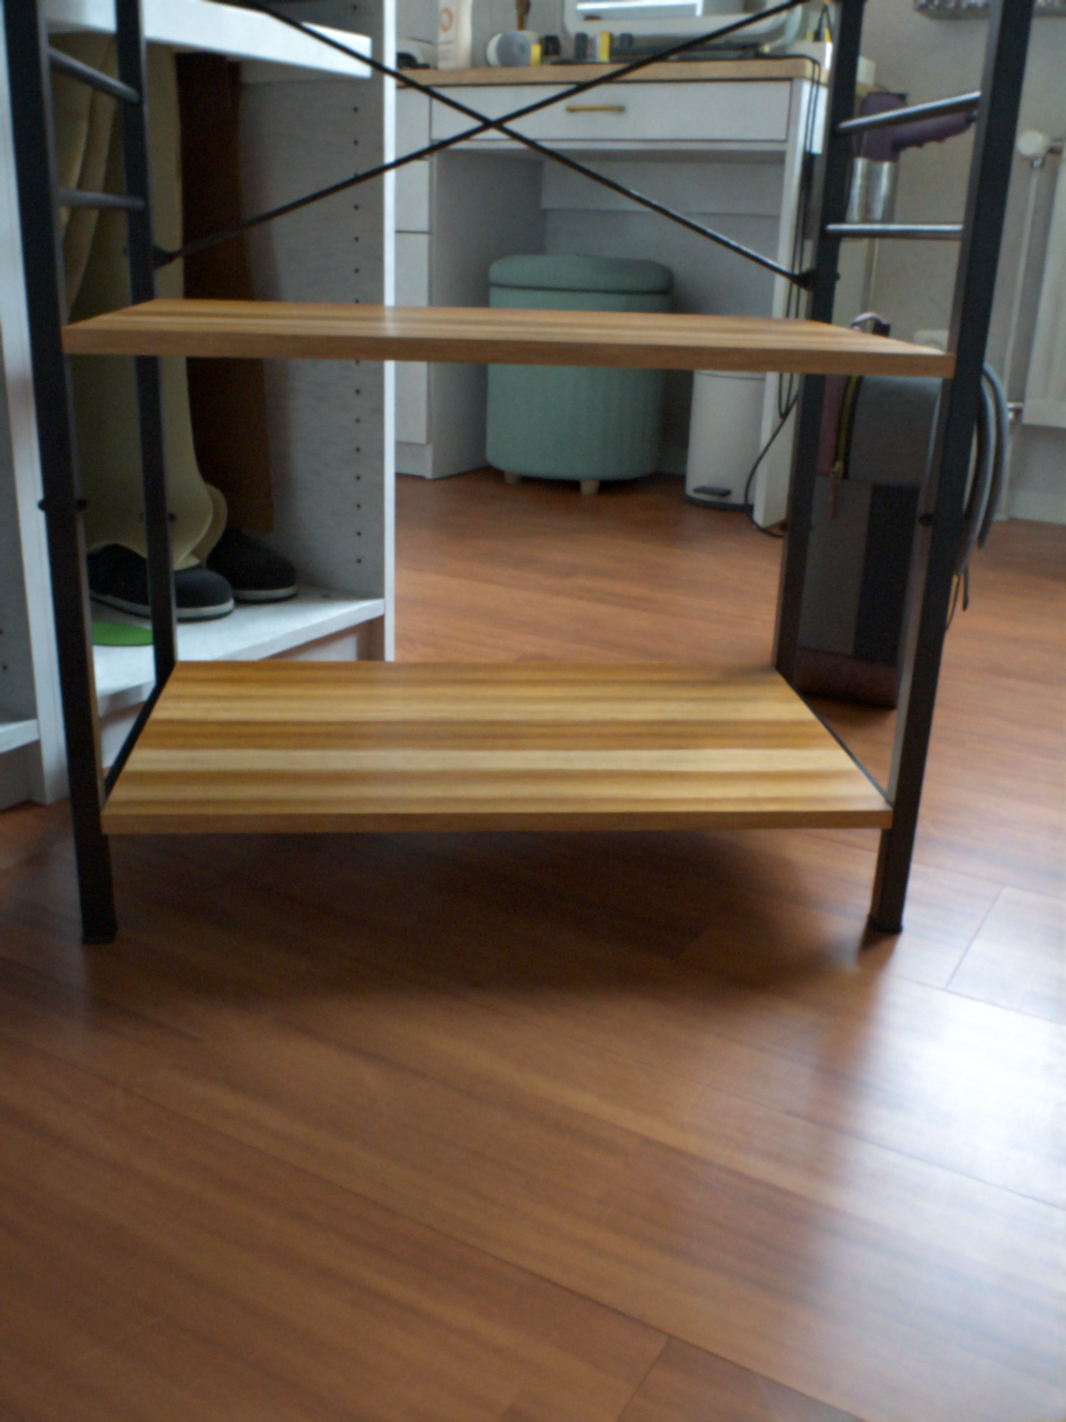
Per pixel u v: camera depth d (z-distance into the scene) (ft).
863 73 7.786
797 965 3.136
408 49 8.836
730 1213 2.326
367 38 4.369
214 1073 2.655
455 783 3.240
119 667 4.195
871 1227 2.304
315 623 4.744
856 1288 2.167
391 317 3.263
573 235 9.479
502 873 3.532
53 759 3.817
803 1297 2.144
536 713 3.730
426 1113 2.561
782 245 7.275
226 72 4.539
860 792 3.278
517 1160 2.441
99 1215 2.262
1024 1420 1.927
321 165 4.673
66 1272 2.135
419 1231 2.257
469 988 2.990
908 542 4.586
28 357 3.460
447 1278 2.157
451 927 3.249
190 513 4.787
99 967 3.014
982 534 5.181
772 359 2.786
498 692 3.888
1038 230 7.973
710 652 5.482
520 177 9.114
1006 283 8.148
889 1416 1.927
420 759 3.377
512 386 8.508
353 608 4.936
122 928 3.184
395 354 2.712
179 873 3.463
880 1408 1.941
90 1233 2.220
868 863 3.667
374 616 5.047
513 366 8.462
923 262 8.355
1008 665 5.465
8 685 3.764
